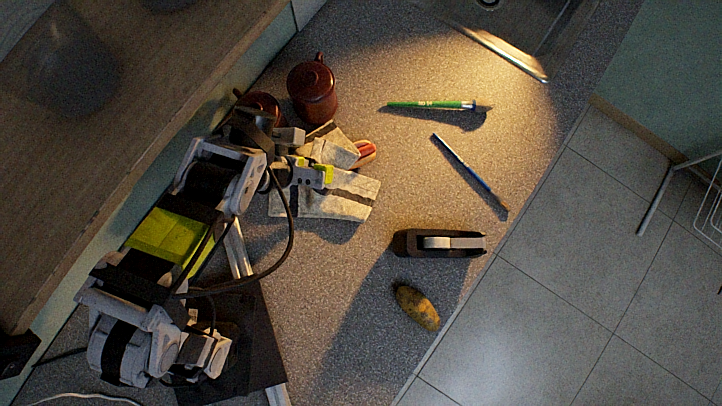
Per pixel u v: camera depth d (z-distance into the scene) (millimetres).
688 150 1630
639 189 1722
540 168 809
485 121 828
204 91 358
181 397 693
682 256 1666
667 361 1582
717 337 1597
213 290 379
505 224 788
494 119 829
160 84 349
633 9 883
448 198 798
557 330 1612
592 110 1790
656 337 1602
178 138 739
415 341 748
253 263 774
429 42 861
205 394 695
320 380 735
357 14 874
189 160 470
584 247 1675
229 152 487
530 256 1668
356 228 787
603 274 1653
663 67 1371
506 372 1582
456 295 763
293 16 821
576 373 1579
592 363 1585
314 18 872
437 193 800
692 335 1601
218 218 422
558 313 1624
